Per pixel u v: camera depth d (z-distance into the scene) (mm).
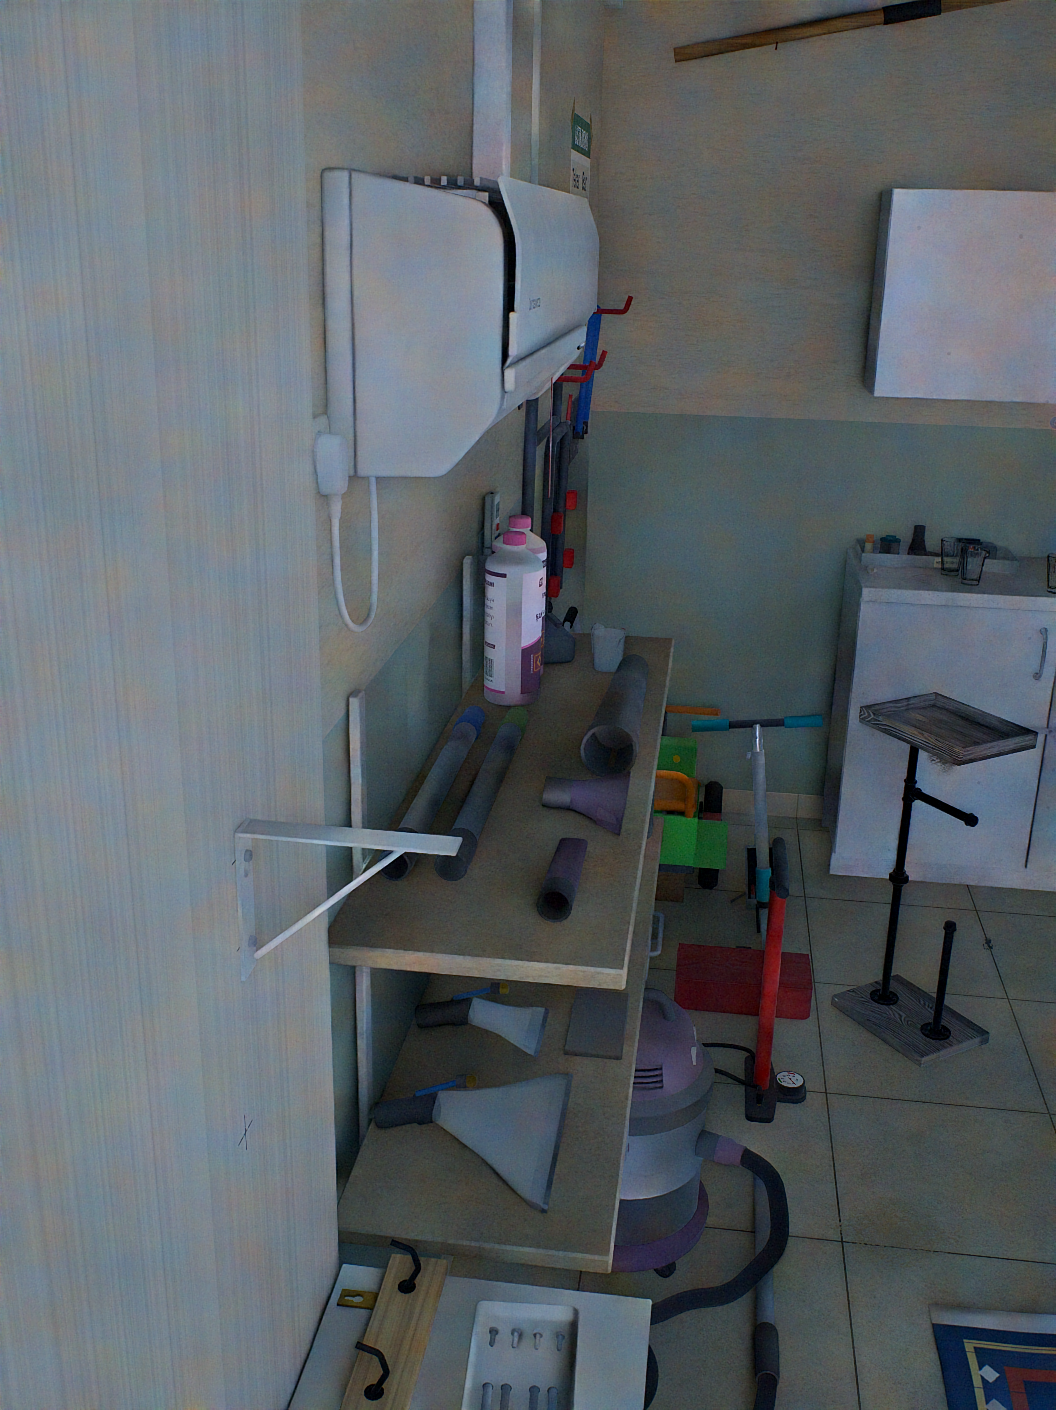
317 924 1214
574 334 1817
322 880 1221
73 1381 766
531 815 1655
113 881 778
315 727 1167
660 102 3836
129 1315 841
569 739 1905
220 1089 983
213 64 844
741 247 3931
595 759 1817
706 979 3304
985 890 3992
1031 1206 2683
